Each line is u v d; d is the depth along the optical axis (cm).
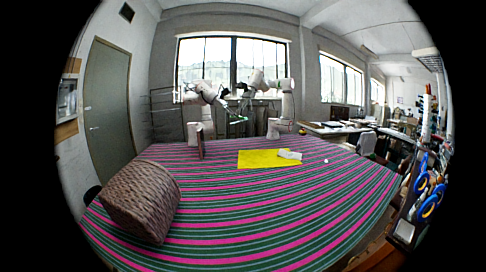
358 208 32.7
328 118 351.1
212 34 216.8
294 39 264.7
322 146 106.8
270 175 66.4
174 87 224.4
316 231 29.0
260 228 33.4
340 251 18.2
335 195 44.5
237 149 104.3
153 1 88.6
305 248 23.5
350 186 47.8
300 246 24.6
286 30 253.1
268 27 240.4
